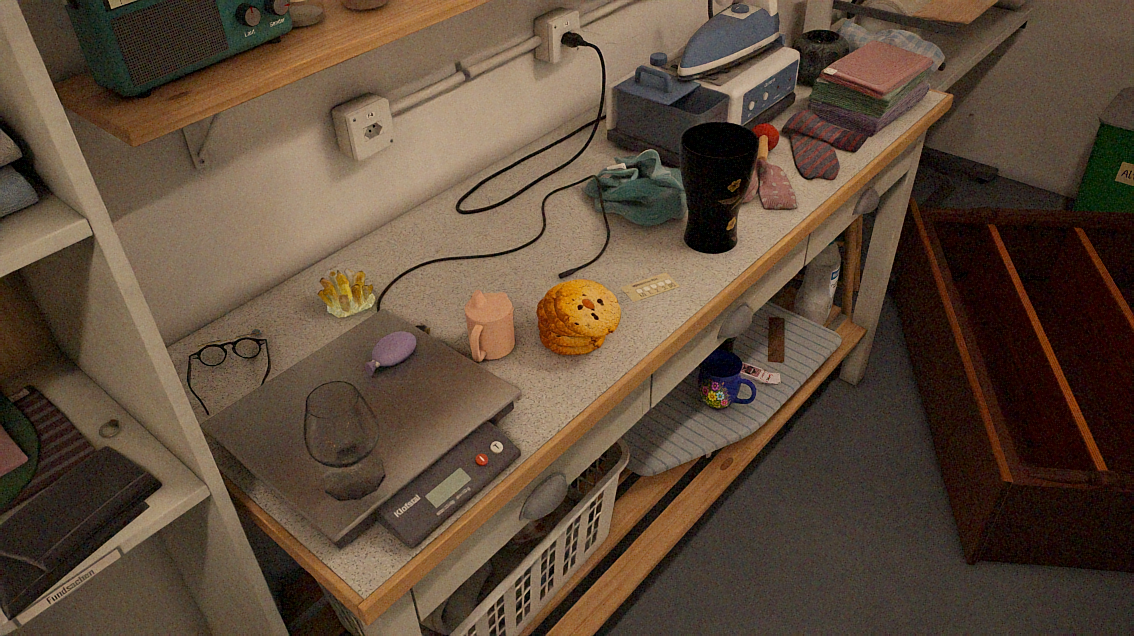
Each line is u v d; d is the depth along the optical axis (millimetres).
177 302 1384
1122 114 2694
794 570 2055
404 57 1533
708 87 1772
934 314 2403
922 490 2224
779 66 1840
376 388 1241
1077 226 2655
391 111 1527
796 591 2012
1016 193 3288
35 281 1123
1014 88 3194
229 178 1365
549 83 1858
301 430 1183
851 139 1829
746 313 1594
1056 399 2156
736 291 1483
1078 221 2647
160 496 1038
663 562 2084
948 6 2341
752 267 1510
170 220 1318
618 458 1775
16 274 1163
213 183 1347
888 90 1820
